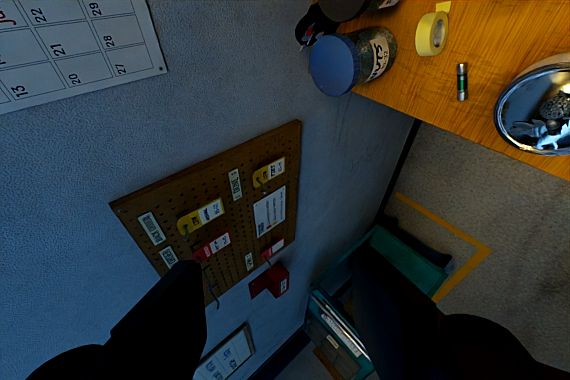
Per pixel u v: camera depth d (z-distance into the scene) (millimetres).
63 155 383
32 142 351
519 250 1293
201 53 436
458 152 1305
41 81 321
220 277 828
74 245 469
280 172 702
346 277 2346
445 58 388
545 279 1262
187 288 77
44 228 420
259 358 1822
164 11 370
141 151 458
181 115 471
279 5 483
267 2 464
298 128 682
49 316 514
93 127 389
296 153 738
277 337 1841
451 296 1770
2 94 305
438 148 1374
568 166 337
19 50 295
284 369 2781
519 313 1445
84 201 439
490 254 1419
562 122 253
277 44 526
